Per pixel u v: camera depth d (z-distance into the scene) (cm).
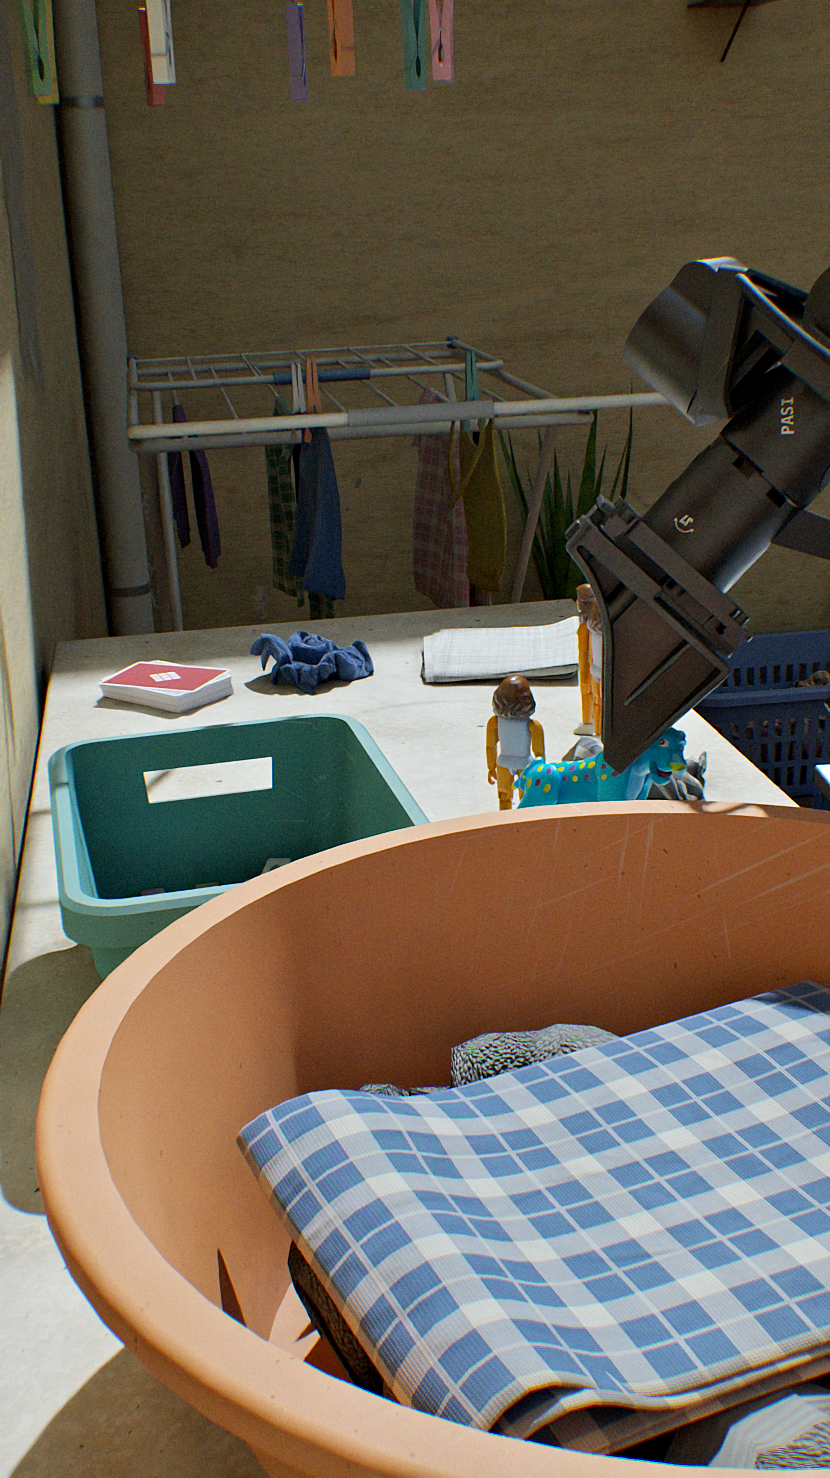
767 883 66.5
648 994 67.6
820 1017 60.8
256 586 327.0
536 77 304.5
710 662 79.7
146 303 305.7
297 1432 34.9
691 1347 44.1
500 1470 33.4
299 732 90.9
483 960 66.6
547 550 319.9
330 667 129.2
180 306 306.9
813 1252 47.8
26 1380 55.2
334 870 63.6
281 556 218.0
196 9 290.7
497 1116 56.0
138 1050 52.9
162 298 305.9
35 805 107.5
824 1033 59.6
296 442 191.1
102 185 289.5
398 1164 51.1
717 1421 42.9
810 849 65.8
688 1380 42.9
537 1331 43.2
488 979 66.7
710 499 78.0
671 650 79.8
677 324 78.7
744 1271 47.1
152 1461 51.4
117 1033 51.8
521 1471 33.4
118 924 67.9
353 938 63.8
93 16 281.7
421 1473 33.5
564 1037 62.1
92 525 289.4
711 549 78.3
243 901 60.7
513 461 307.8
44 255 211.2
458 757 113.0
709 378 77.6
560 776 86.3
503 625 145.6
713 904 67.1
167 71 101.0
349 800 89.2
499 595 336.4
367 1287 46.1
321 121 300.5
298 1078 61.1
